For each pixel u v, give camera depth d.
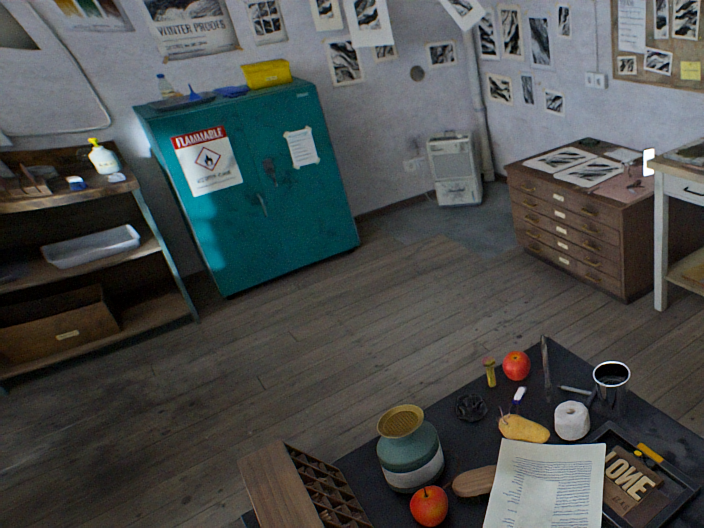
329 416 2.564
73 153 3.102
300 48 3.716
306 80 3.809
